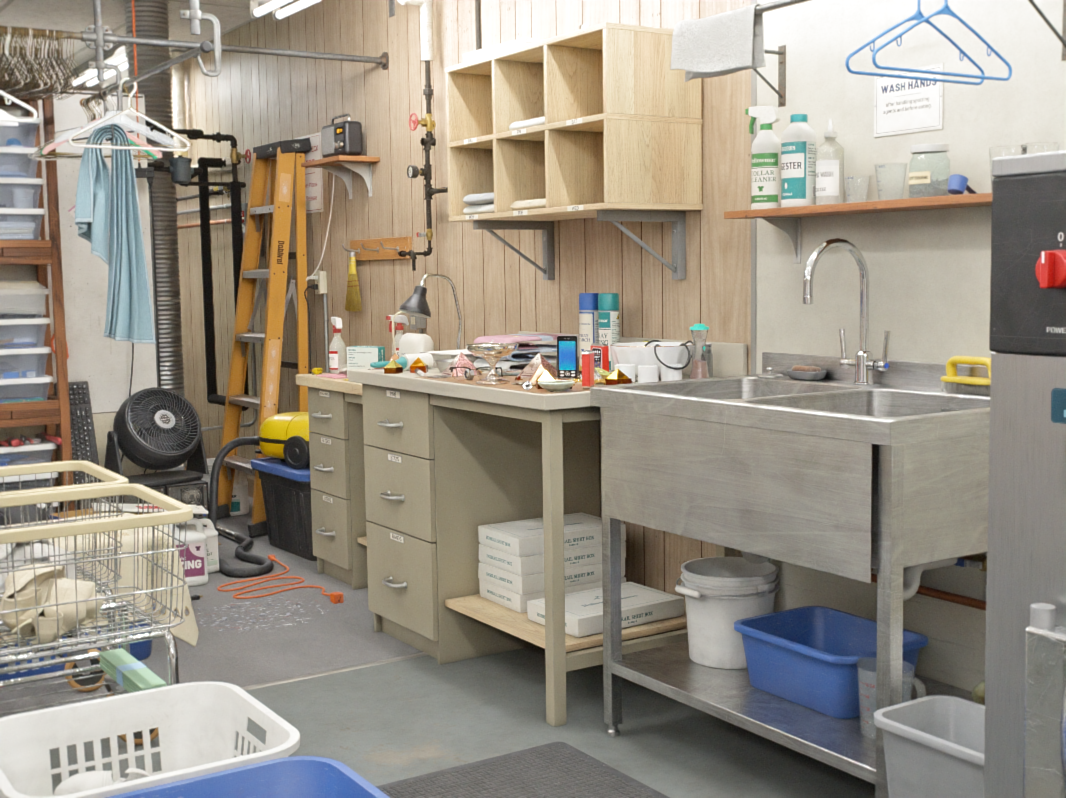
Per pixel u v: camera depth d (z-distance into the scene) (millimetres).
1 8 6227
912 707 2496
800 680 2956
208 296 6840
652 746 3286
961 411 2610
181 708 2832
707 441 2928
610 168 3592
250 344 6947
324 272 6051
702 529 2963
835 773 3093
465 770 3132
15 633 2915
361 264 5736
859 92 3258
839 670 2851
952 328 3065
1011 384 1350
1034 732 1312
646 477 3127
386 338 5576
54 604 2806
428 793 2997
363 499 4956
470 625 4045
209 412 7579
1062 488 1307
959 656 3112
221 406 7398
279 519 5676
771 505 2766
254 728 3463
